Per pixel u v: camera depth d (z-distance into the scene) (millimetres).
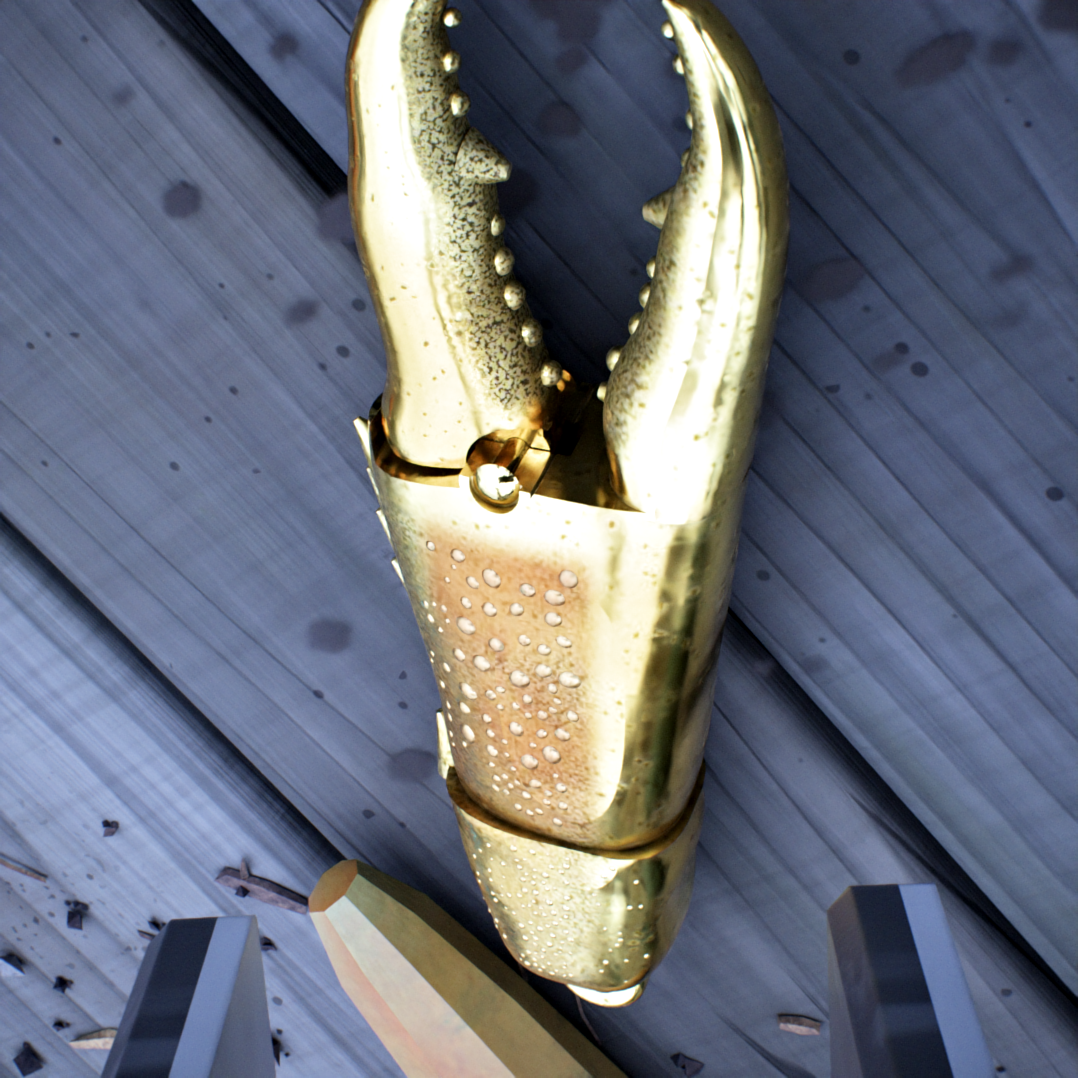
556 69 257
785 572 289
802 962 329
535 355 264
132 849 364
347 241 282
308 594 319
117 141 284
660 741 282
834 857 315
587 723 281
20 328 307
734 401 253
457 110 248
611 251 269
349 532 309
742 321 247
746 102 234
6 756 361
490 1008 336
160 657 336
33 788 364
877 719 298
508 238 273
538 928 306
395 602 314
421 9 241
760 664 298
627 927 301
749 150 236
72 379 309
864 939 198
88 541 327
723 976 336
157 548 323
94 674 343
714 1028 344
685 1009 343
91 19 274
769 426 276
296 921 362
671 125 257
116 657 342
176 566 324
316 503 308
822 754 307
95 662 342
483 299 258
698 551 265
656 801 289
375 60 244
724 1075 349
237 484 311
